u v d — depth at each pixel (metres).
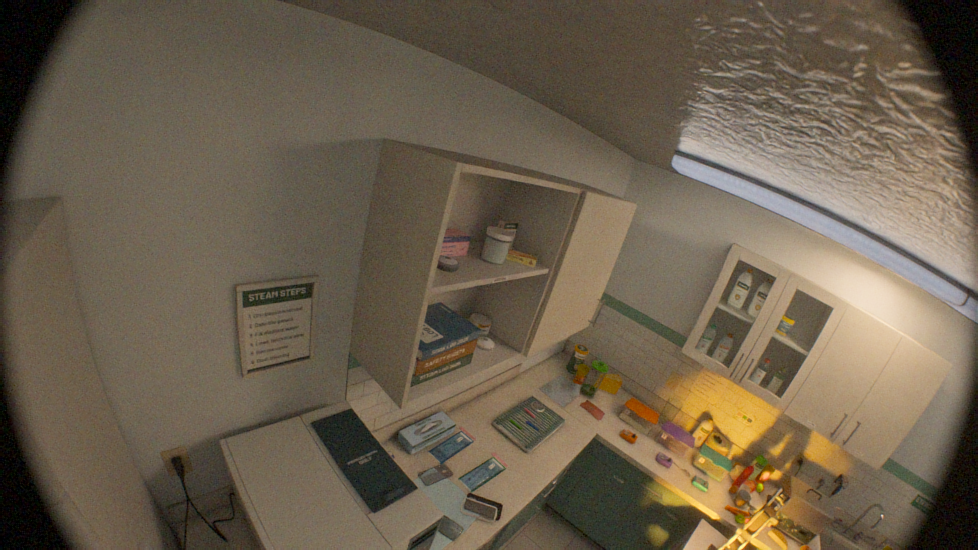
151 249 0.557
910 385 1.009
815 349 1.362
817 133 0.392
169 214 0.564
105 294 0.501
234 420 0.873
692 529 1.438
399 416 1.496
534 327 1.362
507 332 1.425
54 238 0.335
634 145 1.536
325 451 0.917
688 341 1.826
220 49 0.500
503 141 1.226
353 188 0.888
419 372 1.025
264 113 0.632
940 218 0.338
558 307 1.412
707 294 2.005
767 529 1.362
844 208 0.707
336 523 0.728
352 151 0.836
